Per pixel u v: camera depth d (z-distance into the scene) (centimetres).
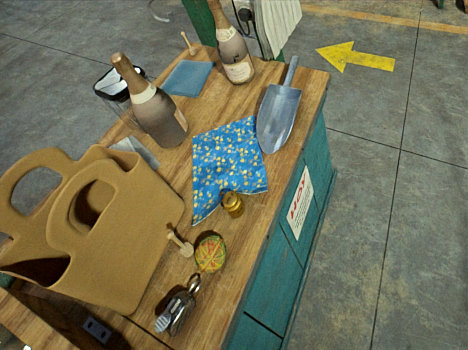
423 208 133.2
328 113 176.0
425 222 129.1
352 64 203.3
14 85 224.4
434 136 158.0
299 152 77.7
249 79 96.5
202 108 91.5
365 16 241.1
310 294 115.3
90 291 47.5
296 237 94.1
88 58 239.1
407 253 121.6
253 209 68.1
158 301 57.5
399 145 156.4
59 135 185.3
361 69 199.0
